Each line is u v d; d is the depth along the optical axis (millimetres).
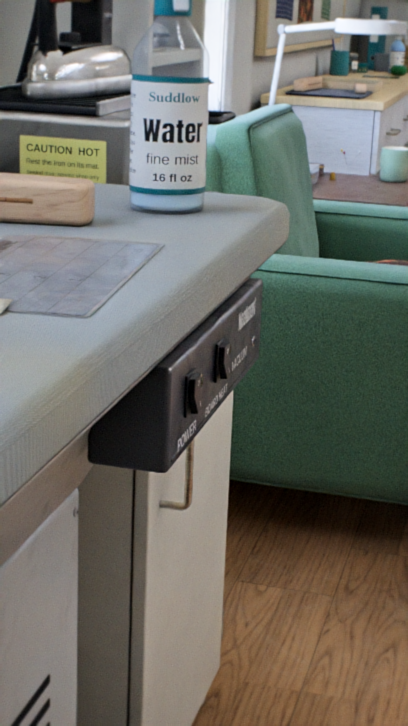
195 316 847
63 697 1007
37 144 1317
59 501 934
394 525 2610
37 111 1318
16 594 876
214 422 1677
